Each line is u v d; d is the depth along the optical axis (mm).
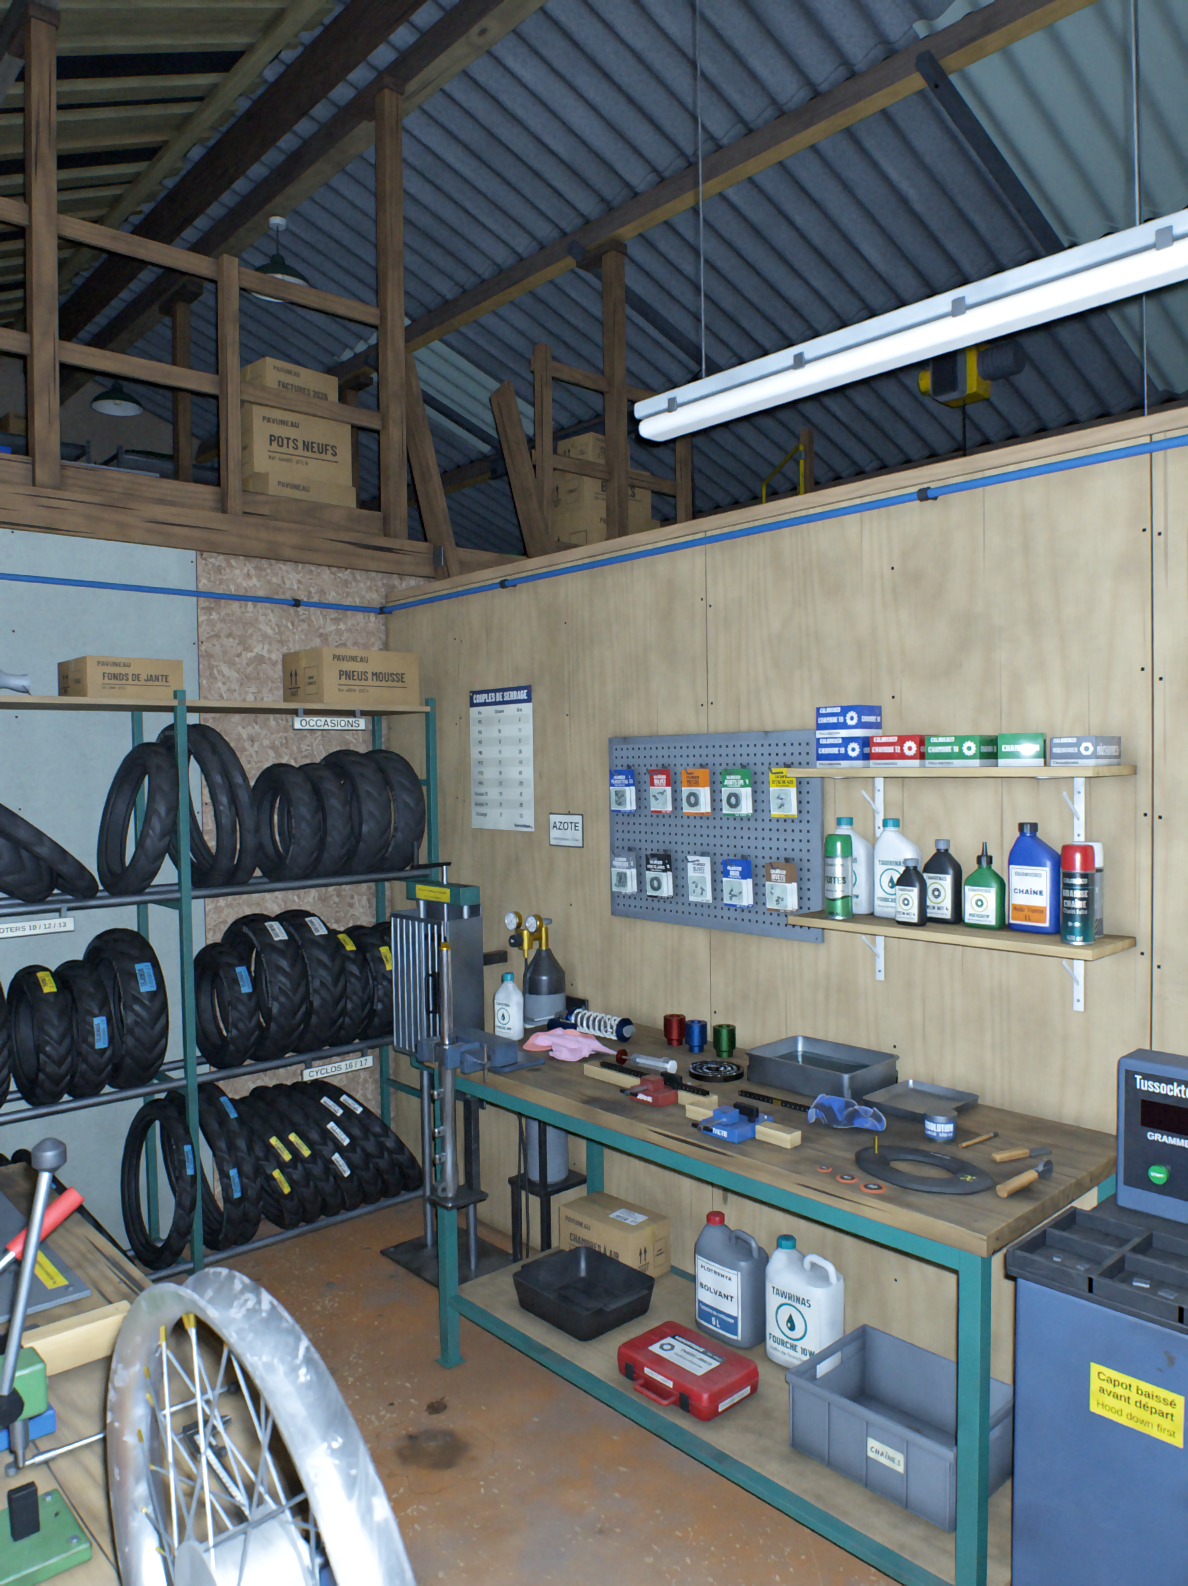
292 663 3932
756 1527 2369
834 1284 2611
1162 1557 1614
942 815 2582
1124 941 2212
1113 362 5537
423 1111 3797
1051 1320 1739
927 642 2596
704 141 4833
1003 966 2478
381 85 4369
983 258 5106
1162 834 2211
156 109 4963
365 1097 4357
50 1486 1217
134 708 3492
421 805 3889
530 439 7787
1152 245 1598
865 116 4243
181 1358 1492
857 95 4209
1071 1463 1718
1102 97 4090
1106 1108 2312
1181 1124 1917
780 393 2127
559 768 3616
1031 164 4466
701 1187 3199
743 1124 2296
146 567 3744
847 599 2759
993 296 1781
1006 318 1772
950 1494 2055
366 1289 3508
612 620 3403
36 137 3490
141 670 3366
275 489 4243
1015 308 1753
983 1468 1855
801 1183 2083
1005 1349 2498
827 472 7269
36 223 3498
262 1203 3814
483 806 3932
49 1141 1087
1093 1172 2084
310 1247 3823
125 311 7151
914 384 6097
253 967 4030
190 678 3855
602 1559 2279
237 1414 1359
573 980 3598
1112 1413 1667
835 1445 2253
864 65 4219
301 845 3616
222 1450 1273
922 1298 2659
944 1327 2615
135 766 3489
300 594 4137
